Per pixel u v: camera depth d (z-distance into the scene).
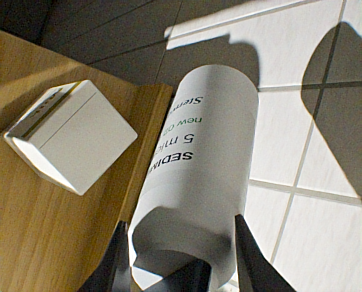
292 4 0.394
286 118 0.357
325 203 0.299
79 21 1.003
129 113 0.565
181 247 0.201
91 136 0.403
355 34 0.321
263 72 0.398
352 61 0.316
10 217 0.514
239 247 0.193
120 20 0.766
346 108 0.309
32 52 0.515
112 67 0.723
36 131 0.384
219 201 0.217
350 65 0.317
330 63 0.335
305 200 0.315
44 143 0.387
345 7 0.337
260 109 0.387
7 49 0.504
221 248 0.206
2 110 0.505
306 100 0.344
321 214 0.299
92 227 0.553
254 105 0.286
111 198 0.532
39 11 1.374
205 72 0.287
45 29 1.317
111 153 0.411
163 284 0.205
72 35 1.015
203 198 0.214
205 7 0.526
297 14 0.383
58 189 0.535
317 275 0.286
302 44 0.366
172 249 0.200
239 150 0.247
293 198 0.325
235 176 0.234
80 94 0.397
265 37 0.411
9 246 0.514
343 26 0.333
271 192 0.345
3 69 0.503
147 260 0.207
